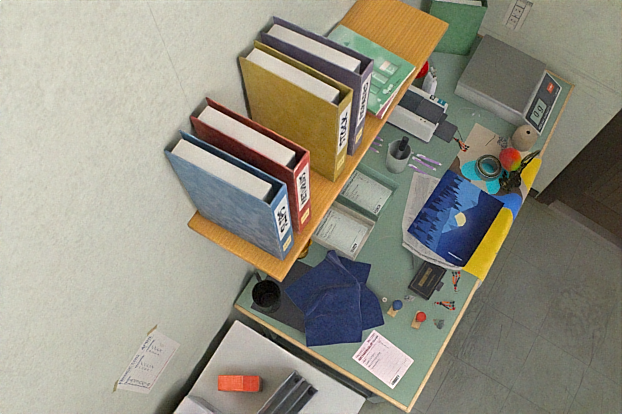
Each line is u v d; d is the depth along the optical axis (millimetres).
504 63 1508
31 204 495
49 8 379
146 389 1135
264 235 769
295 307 1409
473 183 1497
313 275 1424
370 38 970
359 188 1492
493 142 1531
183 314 1114
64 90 450
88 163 546
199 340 1334
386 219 1472
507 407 2119
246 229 795
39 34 386
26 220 500
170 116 646
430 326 1397
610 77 1494
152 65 550
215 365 1377
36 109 431
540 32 1505
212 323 1362
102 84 493
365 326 1395
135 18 479
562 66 1575
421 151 1525
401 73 920
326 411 1346
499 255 2281
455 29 1497
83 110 490
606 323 2200
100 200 607
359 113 777
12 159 437
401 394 1354
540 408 2115
